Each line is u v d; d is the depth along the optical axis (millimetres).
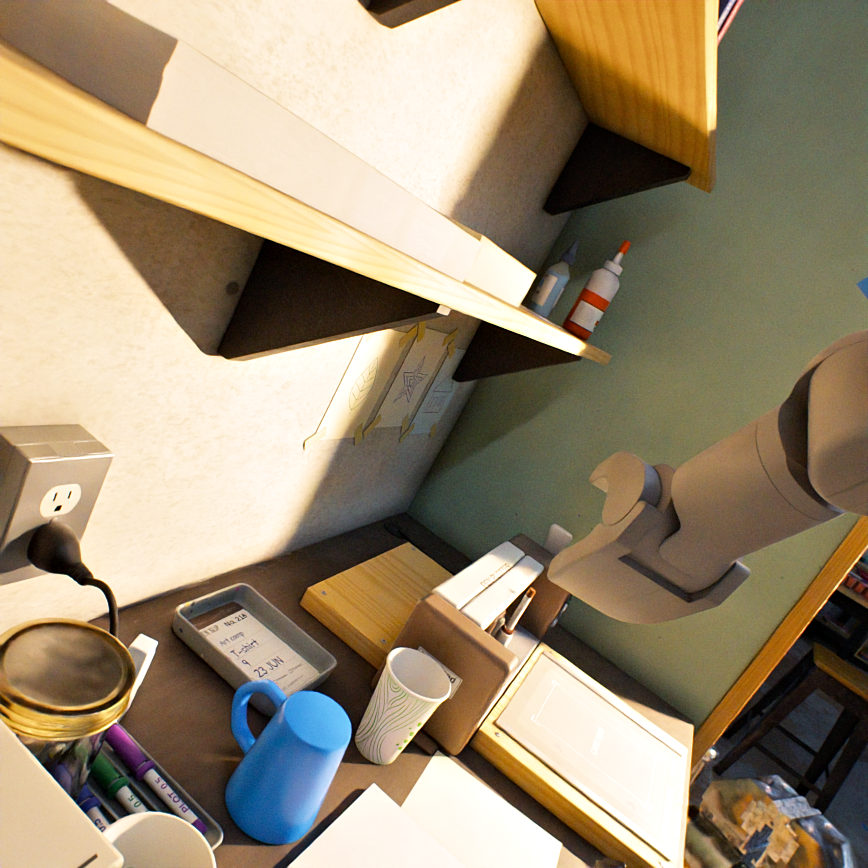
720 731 1205
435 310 541
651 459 1229
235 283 605
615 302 1236
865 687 2623
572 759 857
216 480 757
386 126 659
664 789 899
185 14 424
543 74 865
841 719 2852
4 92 169
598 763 878
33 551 498
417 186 766
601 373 1254
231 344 625
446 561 1293
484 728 825
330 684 802
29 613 616
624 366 1237
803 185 1100
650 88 809
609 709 1026
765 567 1164
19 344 456
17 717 373
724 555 377
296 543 1041
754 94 1119
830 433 289
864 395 285
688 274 1182
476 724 777
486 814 735
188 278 555
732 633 1193
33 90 174
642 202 1205
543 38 814
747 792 1677
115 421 575
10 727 373
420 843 642
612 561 415
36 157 397
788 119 1101
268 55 495
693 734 1231
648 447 1229
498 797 769
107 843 315
